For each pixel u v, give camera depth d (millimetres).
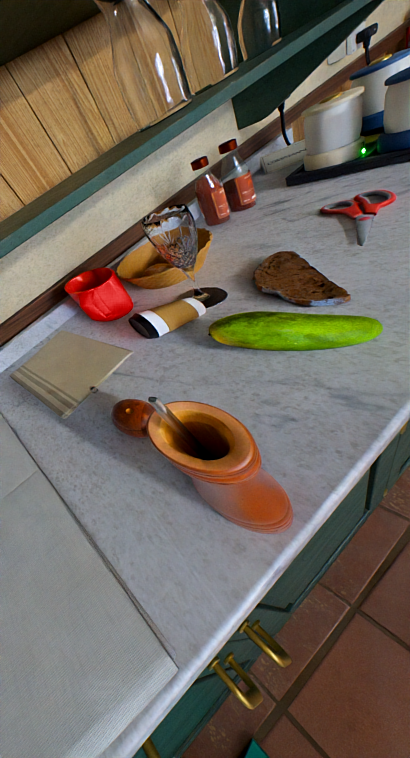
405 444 466
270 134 785
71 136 548
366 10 488
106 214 656
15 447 412
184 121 348
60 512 301
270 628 465
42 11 378
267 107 676
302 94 820
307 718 499
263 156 717
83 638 213
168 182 707
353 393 254
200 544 226
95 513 286
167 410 134
